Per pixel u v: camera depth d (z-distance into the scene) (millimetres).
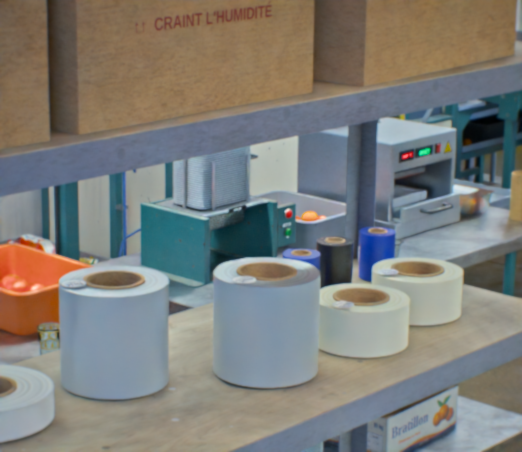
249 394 2070
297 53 1891
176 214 4202
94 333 2016
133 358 2030
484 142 8357
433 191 4934
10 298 3713
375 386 2106
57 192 4135
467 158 8234
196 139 1734
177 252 4228
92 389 2038
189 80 1754
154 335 2044
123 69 1673
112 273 2109
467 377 2256
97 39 1635
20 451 1872
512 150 7873
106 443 1899
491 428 5047
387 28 1996
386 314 2203
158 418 1982
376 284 2391
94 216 6508
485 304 2479
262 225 4374
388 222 4674
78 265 3940
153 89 1713
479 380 6059
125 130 1670
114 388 2034
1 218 6789
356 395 2071
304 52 1901
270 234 4359
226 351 2099
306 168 4864
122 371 2029
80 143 1608
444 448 4878
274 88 1870
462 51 2155
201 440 1912
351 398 2060
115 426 1953
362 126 2679
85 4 1613
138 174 6266
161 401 2040
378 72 1997
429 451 4853
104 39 1643
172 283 4195
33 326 3749
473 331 2344
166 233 4244
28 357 3596
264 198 4369
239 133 1786
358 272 2616
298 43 1889
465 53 2163
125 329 2015
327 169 4804
